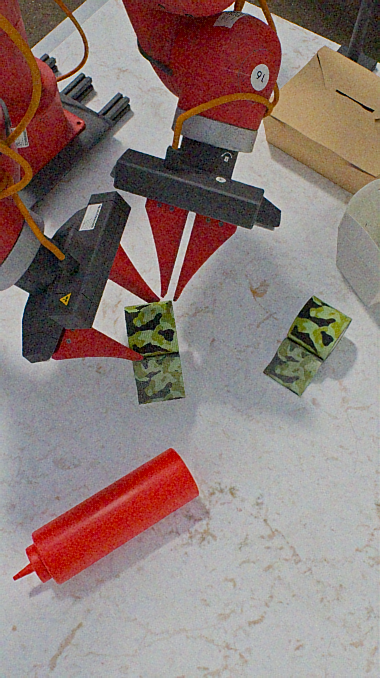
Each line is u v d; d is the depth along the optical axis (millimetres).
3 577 625
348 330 748
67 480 667
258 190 537
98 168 848
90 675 589
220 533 646
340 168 805
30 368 721
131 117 888
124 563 632
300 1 2119
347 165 783
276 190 836
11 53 691
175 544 640
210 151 566
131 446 684
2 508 653
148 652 598
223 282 774
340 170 809
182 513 654
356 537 646
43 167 813
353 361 731
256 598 620
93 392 710
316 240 803
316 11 2099
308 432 693
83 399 706
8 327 743
